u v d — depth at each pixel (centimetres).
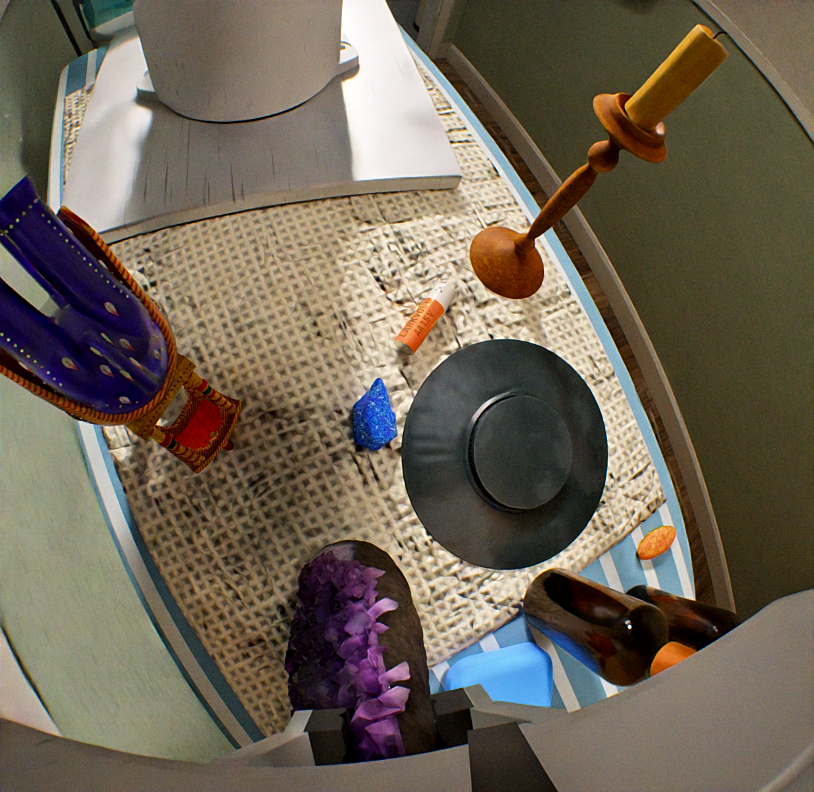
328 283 22.5
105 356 8.7
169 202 19.6
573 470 23.4
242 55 17.1
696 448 120.7
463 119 27.7
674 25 59.6
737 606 114.7
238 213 22.0
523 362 24.0
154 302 11.0
